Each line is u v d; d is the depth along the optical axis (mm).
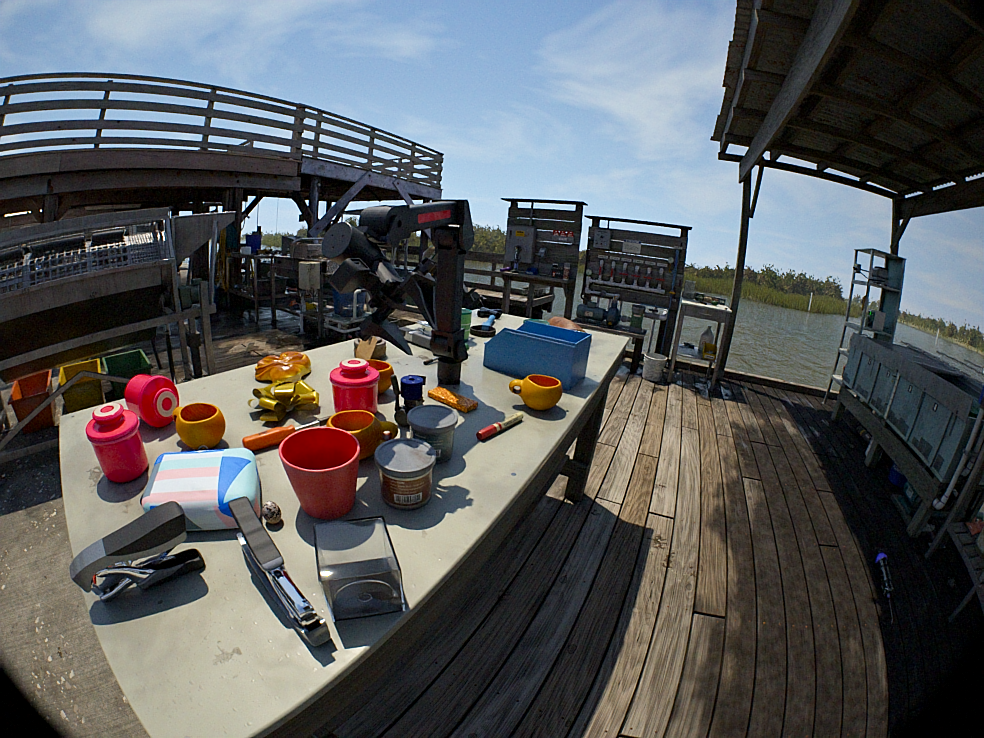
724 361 3501
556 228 4326
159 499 295
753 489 1631
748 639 721
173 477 335
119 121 2579
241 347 3380
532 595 1089
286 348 3525
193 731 80
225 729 101
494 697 670
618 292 4035
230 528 341
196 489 332
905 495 1029
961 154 727
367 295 4779
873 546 880
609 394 3059
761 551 1151
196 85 3397
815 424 2362
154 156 3221
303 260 4078
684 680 640
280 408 635
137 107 2733
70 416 418
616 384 3307
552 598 1073
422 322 1410
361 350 995
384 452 466
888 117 1113
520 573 1199
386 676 556
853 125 1598
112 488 317
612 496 1692
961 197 931
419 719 574
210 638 189
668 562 1216
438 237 808
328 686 189
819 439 2095
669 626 882
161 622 176
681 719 493
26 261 837
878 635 387
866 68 914
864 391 1899
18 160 1386
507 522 525
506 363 1016
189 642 172
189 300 1858
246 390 730
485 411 775
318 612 266
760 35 1125
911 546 704
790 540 1164
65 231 1070
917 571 526
